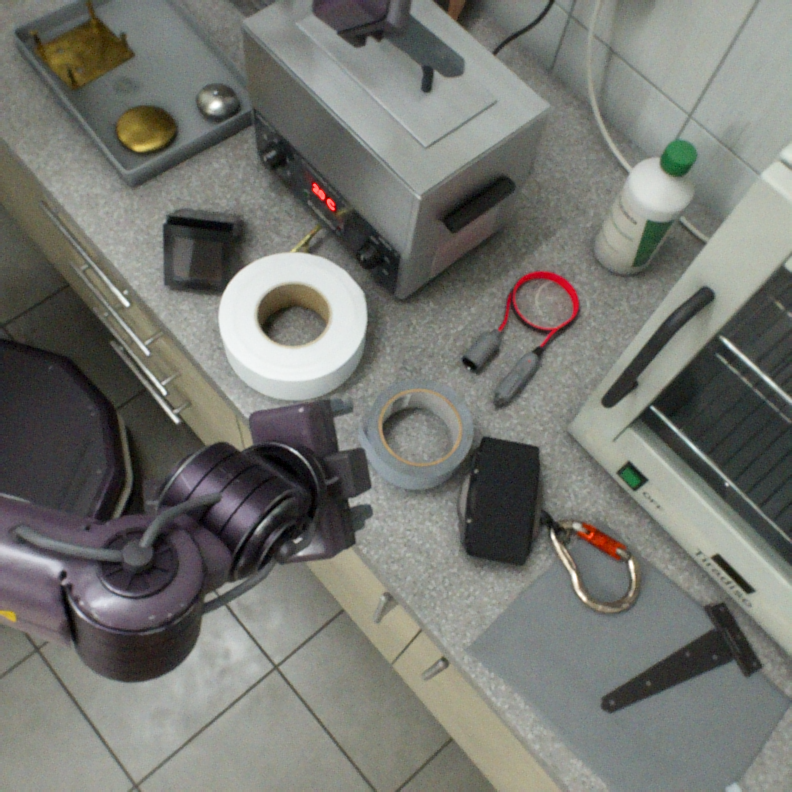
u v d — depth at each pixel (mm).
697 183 1050
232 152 1034
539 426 927
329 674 1679
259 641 1693
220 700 1645
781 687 840
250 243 987
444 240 902
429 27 856
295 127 889
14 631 1663
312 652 1693
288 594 1733
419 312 970
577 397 944
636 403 743
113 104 1043
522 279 982
